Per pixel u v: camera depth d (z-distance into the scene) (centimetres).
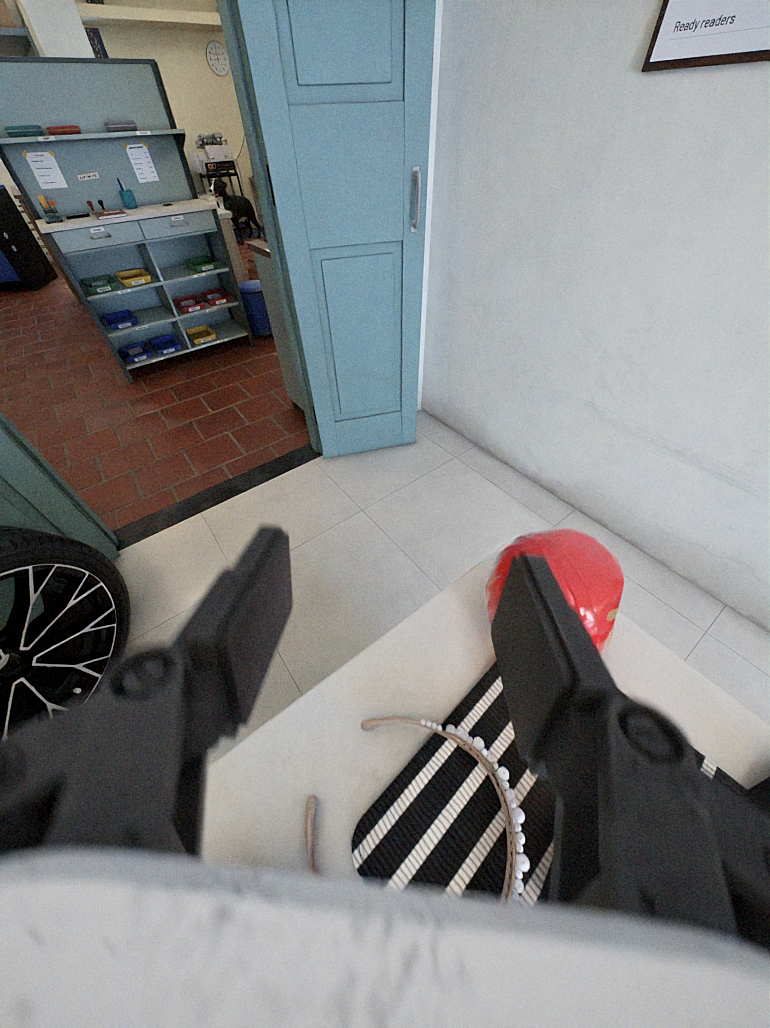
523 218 124.5
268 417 221.8
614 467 139.5
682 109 85.0
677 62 81.6
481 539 153.3
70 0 178.3
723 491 114.1
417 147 113.4
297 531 159.5
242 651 7.3
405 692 30.8
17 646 90.2
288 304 142.5
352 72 99.4
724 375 101.1
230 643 6.7
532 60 102.9
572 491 160.3
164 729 5.2
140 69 201.5
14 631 90.4
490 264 142.0
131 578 145.5
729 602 128.1
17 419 229.7
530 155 114.1
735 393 101.0
